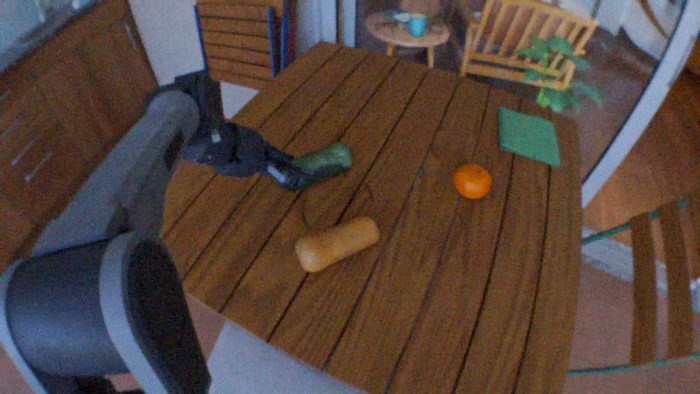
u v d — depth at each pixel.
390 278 0.495
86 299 0.091
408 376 0.409
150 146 0.189
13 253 1.101
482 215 0.563
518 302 0.467
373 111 0.726
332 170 0.583
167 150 0.207
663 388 0.888
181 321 0.133
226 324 0.484
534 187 0.603
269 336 0.444
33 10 1.048
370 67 0.840
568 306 0.457
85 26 1.114
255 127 0.695
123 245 0.104
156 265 0.122
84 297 0.091
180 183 0.603
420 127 0.697
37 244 0.108
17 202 1.080
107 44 1.288
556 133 0.707
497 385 0.394
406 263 0.510
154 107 0.268
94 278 0.094
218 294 0.475
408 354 0.427
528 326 0.444
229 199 0.581
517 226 0.550
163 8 1.244
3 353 0.927
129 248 0.105
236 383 0.431
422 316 0.459
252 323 0.451
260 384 0.432
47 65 1.011
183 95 0.282
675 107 2.293
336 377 0.409
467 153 0.653
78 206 0.131
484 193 0.561
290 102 0.746
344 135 0.678
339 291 0.483
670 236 0.526
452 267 0.505
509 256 0.515
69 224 0.119
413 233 0.542
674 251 0.498
